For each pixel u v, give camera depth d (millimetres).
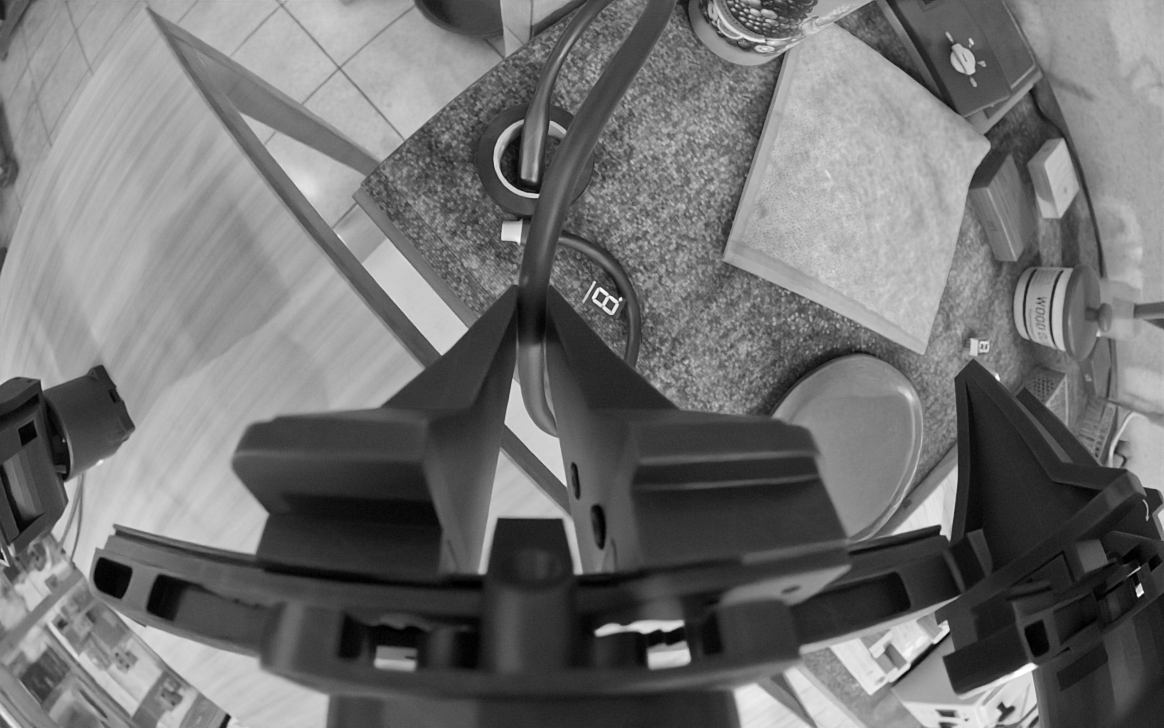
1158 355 232
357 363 225
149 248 197
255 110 331
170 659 266
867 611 63
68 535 231
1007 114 236
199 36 780
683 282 247
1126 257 243
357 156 585
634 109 224
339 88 878
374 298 238
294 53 839
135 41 160
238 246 204
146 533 58
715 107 226
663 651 73
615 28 212
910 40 212
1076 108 216
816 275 245
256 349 218
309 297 215
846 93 220
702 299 251
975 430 107
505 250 236
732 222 242
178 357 213
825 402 265
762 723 330
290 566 54
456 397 77
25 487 112
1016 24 202
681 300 250
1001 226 236
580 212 234
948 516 292
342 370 225
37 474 122
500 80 214
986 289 268
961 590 59
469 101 216
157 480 229
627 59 98
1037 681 58
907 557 67
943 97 221
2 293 179
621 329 251
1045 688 53
